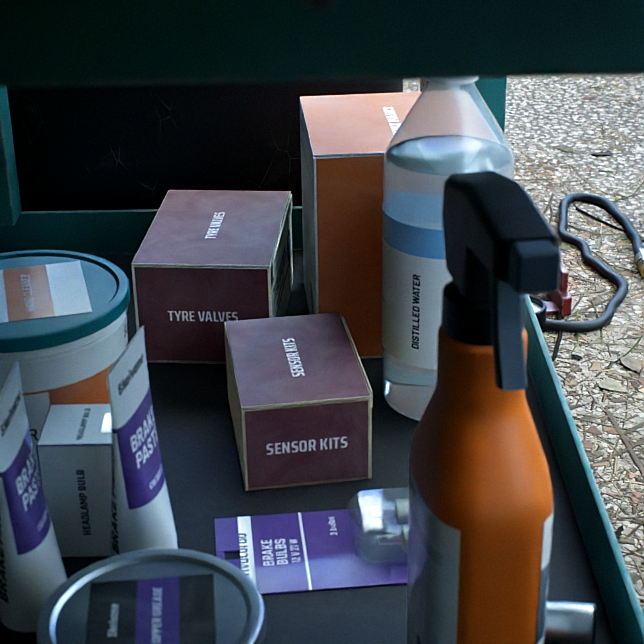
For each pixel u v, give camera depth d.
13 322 0.796
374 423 0.895
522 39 0.361
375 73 0.365
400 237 0.841
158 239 0.983
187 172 1.168
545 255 0.484
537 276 0.486
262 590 0.732
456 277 0.561
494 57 0.363
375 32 0.360
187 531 0.786
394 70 0.365
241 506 0.808
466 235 0.537
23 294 0.830
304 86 1.135
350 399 0.806
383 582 0.737
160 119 1.146
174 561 0.621
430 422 0.591
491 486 0.566
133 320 1.043
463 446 0.571
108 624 0.580
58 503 0.748
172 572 0.613
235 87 1.135
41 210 1.185
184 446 0.872
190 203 1.049
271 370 0.838
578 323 1.383
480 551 0.570
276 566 0.752
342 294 0.954
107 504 0.748
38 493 0.654
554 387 0.860
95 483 0.742
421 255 0.836
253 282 0.943
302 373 0.834
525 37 0.361
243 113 1.145
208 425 0.896
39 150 1.159
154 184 1.172
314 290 0.964
